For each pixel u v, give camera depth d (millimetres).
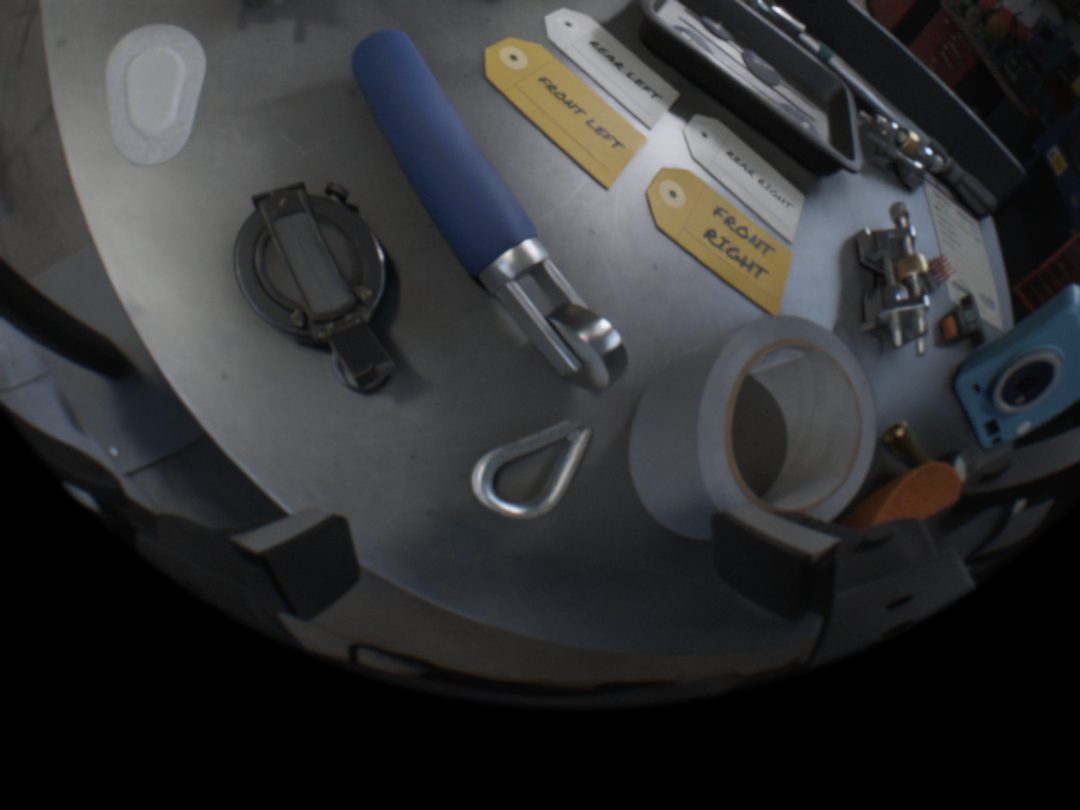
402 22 257
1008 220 1635
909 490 76
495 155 216
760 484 109
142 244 93
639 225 219
